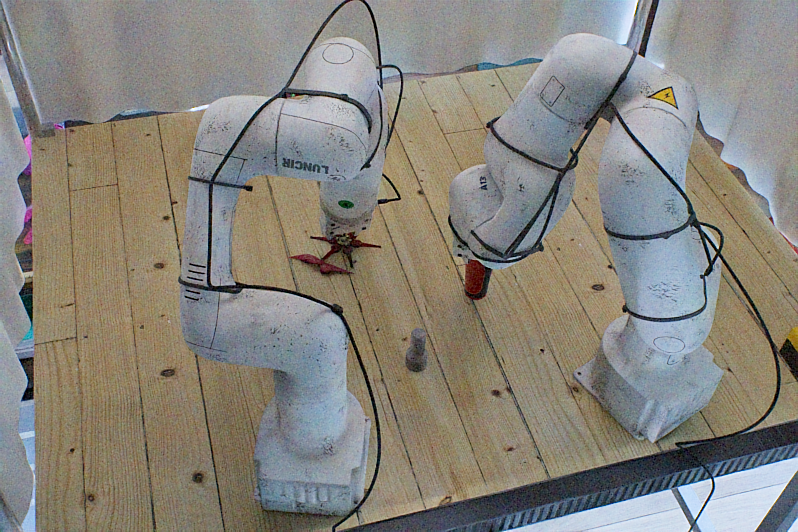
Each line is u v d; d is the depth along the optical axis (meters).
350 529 1.058
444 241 1.382
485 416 1.166
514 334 1.261
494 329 1.266
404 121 1.581
